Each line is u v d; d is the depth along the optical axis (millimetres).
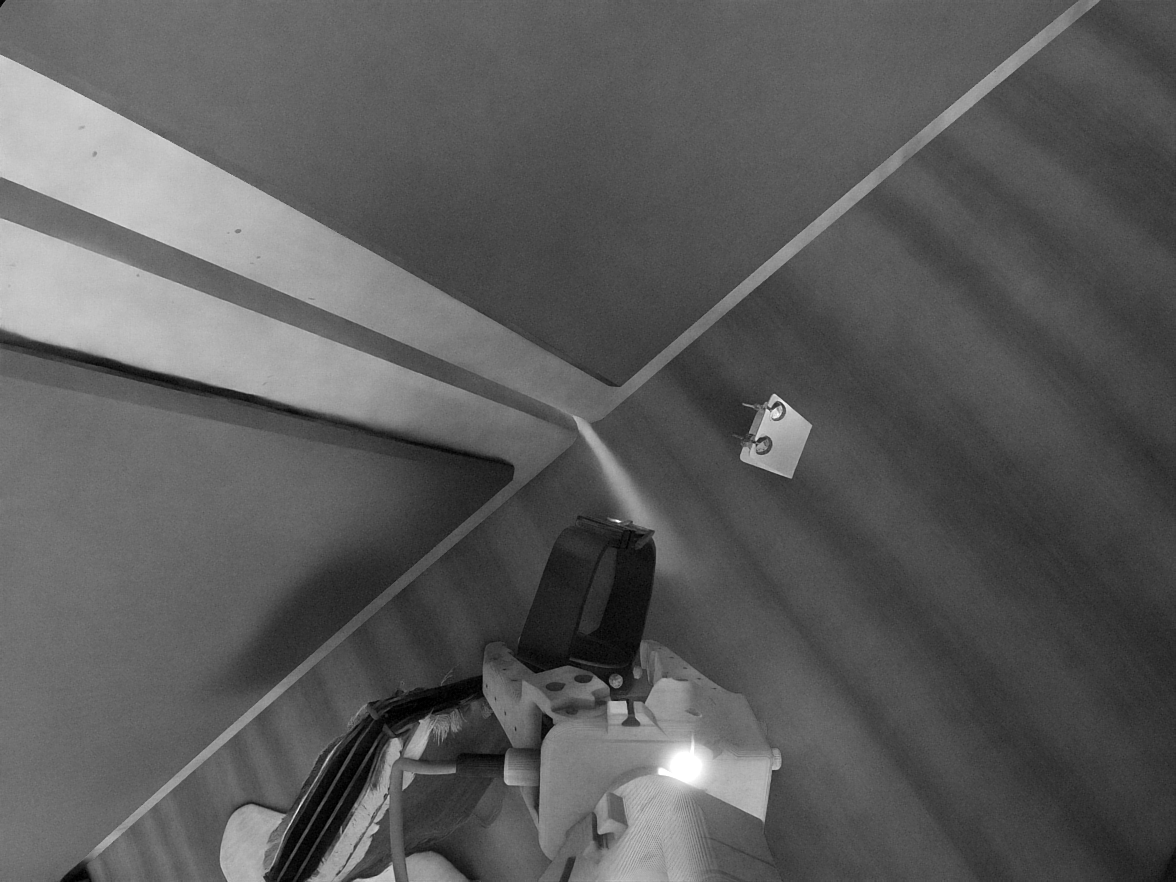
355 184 138
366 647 371
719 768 175
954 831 235
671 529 302
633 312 242
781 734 269
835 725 260
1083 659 225
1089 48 248
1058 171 250
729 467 294
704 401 304
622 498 315
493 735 282
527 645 241
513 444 297
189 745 355
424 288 189
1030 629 235
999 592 241
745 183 214
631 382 310
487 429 273
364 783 224
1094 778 217
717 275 253
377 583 315
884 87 209
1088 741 220
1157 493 222
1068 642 228
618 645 296
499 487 302
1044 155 253
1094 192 243
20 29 78
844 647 263
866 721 255
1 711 218
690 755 174
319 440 203
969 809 234
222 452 182
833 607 267
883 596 259
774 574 279
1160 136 233
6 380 124
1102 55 246
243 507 208
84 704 251
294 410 200
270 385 186
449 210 158
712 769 175
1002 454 247
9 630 186
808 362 285
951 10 192
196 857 416
